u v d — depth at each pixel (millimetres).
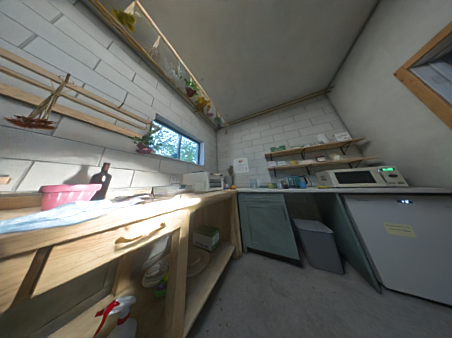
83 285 521
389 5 736
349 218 825
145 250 778
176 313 389
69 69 626
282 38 966
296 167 1465
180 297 415
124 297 379
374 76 918
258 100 1679
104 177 514
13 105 459
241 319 528
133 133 851
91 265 235
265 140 1826
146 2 753
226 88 1449
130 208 346
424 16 611
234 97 1604
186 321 449
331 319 516
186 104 1637
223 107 1805
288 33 935
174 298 396
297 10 811
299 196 1372
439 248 593
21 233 170
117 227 285
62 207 273
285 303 591
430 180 732
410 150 798
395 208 700
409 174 835
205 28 888
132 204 402
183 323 404
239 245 1019
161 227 354
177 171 1203
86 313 491
